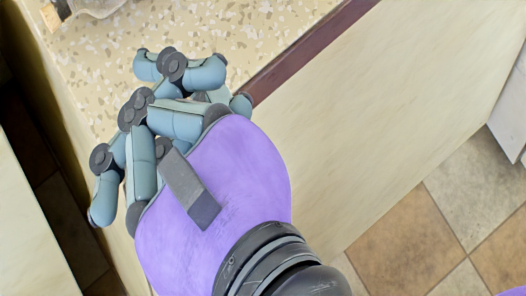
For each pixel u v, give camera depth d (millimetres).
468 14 1099
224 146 577
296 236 566
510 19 1237
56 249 1184
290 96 899
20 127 1678
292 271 545
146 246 579
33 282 1206
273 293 532
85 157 1029
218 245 560
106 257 1625
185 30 731
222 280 552
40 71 1037
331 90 964
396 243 1637
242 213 563
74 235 1634
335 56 905
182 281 575
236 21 733
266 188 575
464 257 1633
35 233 1113
